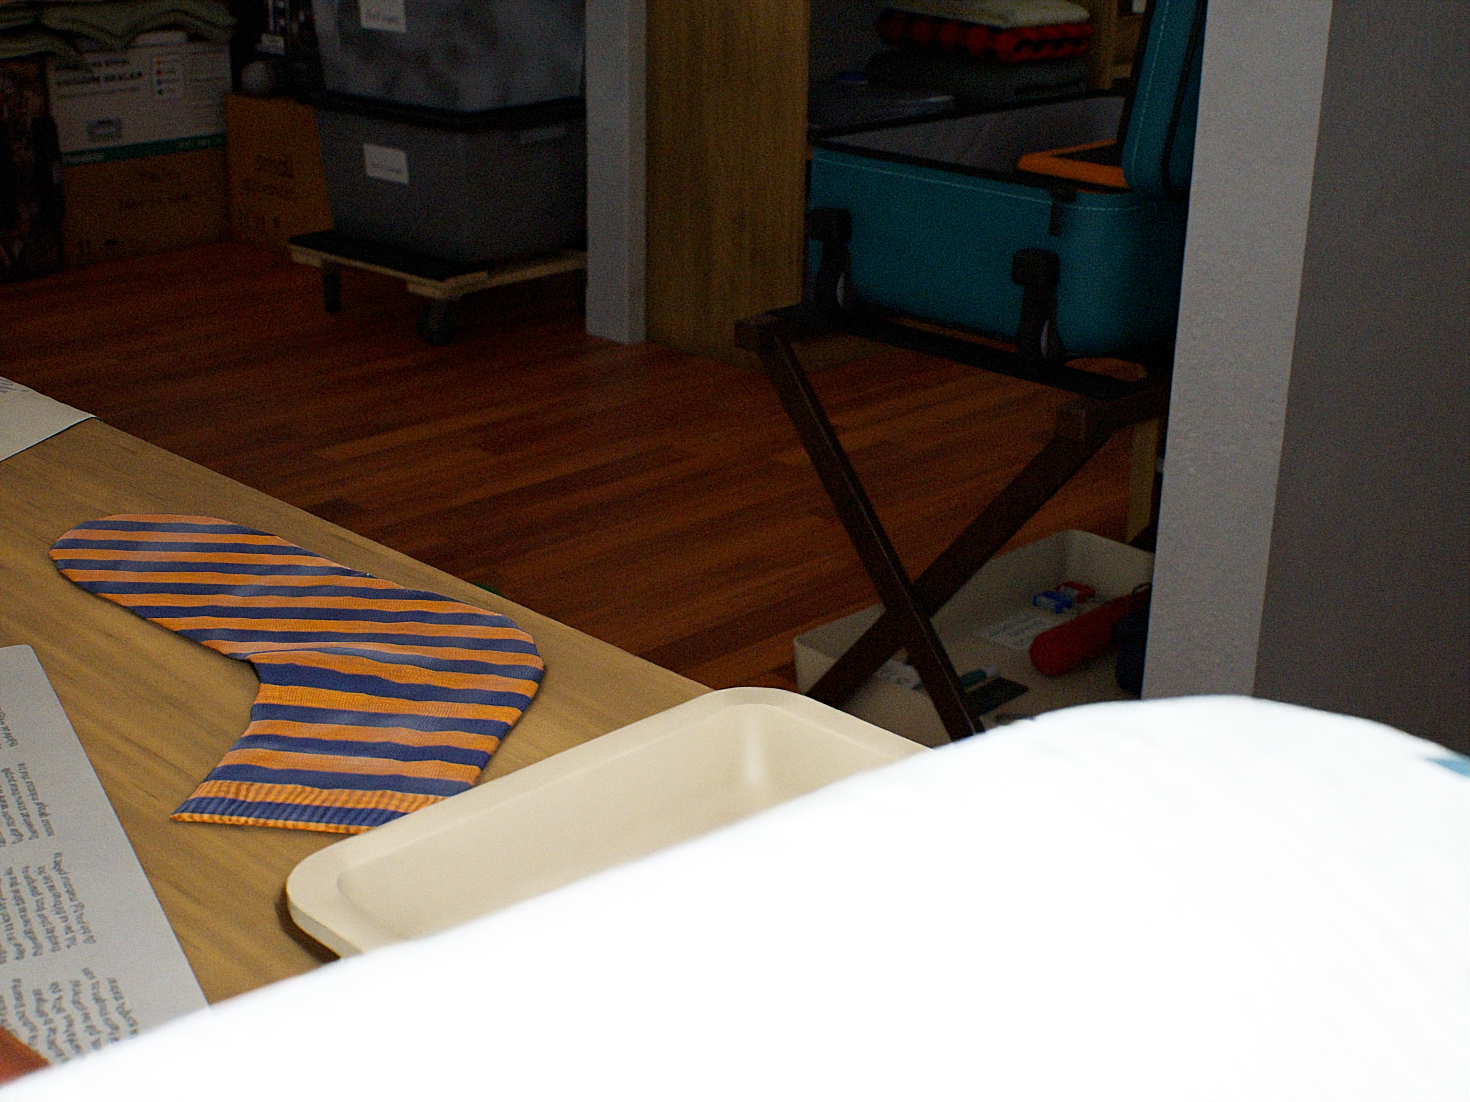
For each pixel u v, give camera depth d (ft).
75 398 10.961
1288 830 0.560
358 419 10.695
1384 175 4.999
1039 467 5.825
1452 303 5.472
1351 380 5.158
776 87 11.031
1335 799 0.582
